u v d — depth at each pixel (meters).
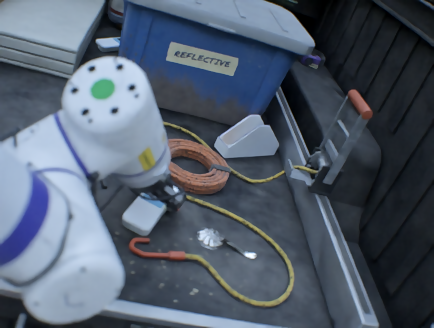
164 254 0.726
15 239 0.363
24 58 1.074
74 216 0.424
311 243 0.877
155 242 0.757
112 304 0.614
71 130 0.520
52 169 0.494
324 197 0.911
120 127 0.494
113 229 0.749
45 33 1.089
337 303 0.736
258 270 0.782
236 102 1.138
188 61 1.060
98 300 0.449
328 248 0.810
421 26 1.038
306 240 0.903
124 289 0.657
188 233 0.802
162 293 0.674
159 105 1.137
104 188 0.824
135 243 0.740
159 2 0.943
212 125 1.162
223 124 1.187
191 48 1.039
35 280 0.390
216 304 0.690
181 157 0.994
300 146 1.065
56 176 0.487
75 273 0.407
